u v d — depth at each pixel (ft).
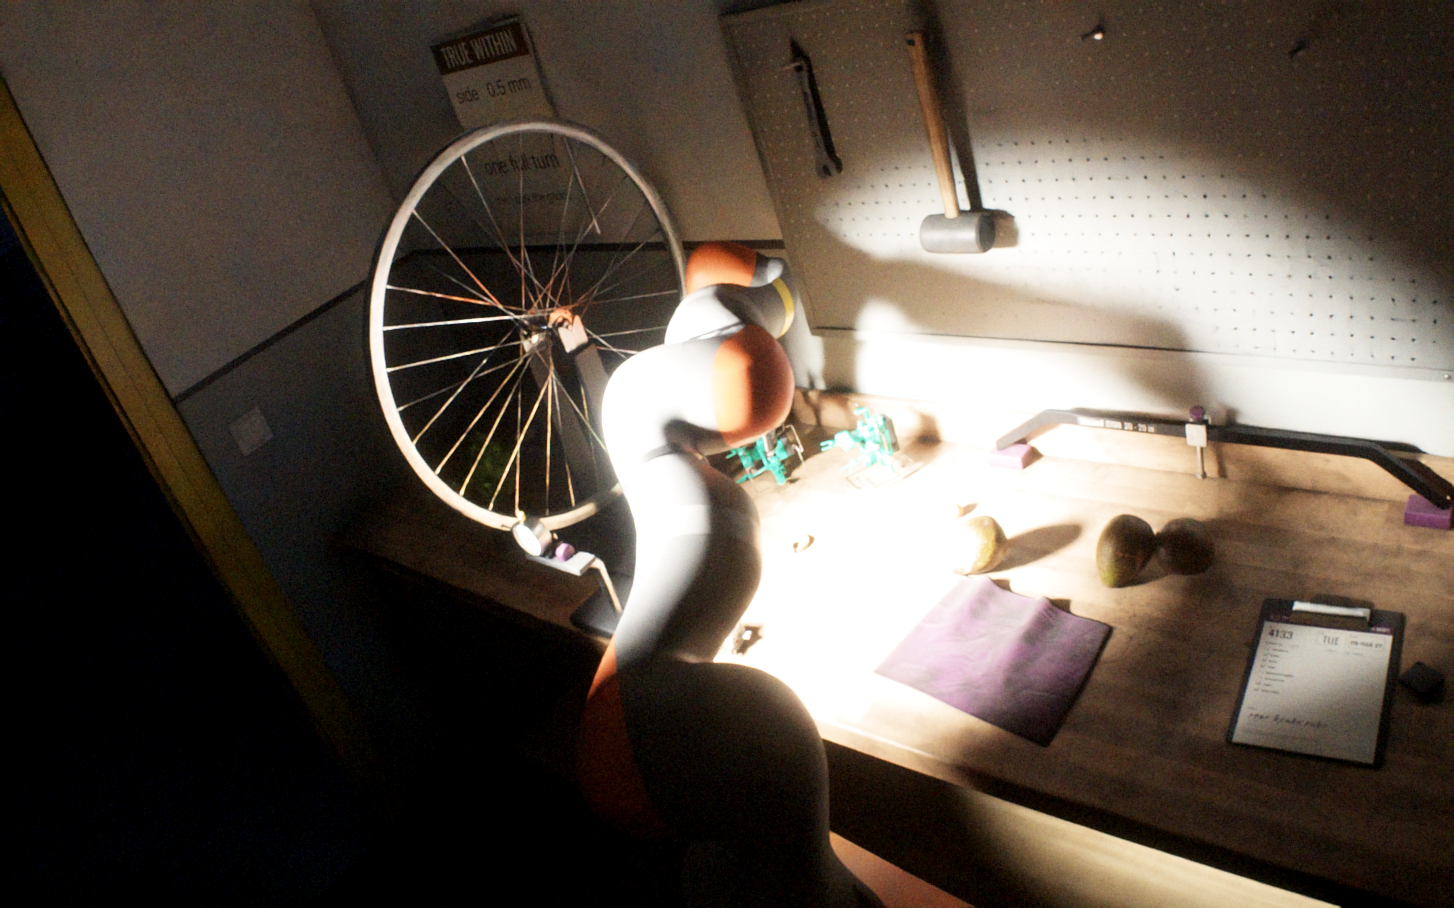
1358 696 3.455
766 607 5.037
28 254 6.300
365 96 7.661
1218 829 3.240
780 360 4.008
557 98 6.346
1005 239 4.850
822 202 5.431
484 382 8.844
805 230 5.612
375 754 8.631
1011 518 5.023
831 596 4.955
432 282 8.500
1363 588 3.882
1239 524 4.449
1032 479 5.235
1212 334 4.418
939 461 5.638
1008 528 4.966
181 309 7.048
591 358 5.320
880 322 5.632
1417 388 3.969
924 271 5.258
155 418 7.027
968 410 5.548
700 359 3.937
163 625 13.295
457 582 6.105
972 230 4.692
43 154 6.224
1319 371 4.161
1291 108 3.689
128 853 9.424
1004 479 5.311
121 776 10.582
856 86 4.904
